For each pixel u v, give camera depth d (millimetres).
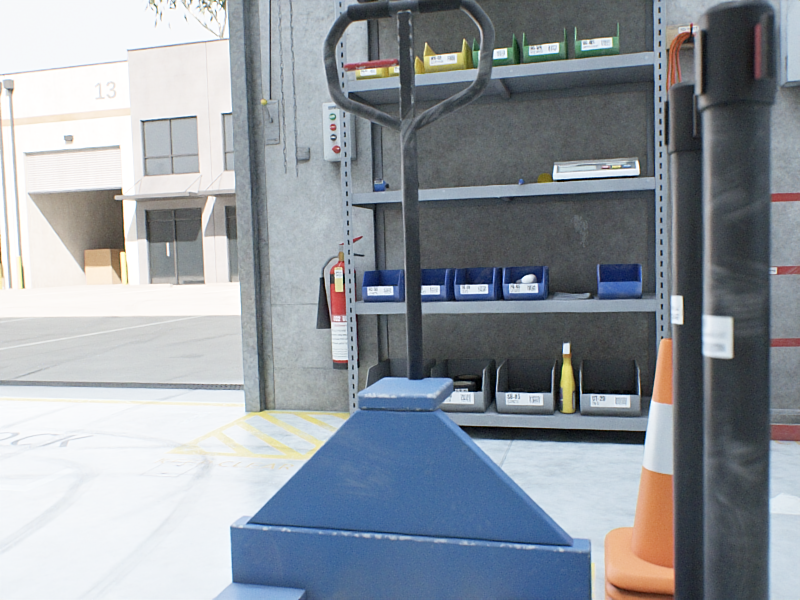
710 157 742
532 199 3123
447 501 1328
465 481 1317
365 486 1367
